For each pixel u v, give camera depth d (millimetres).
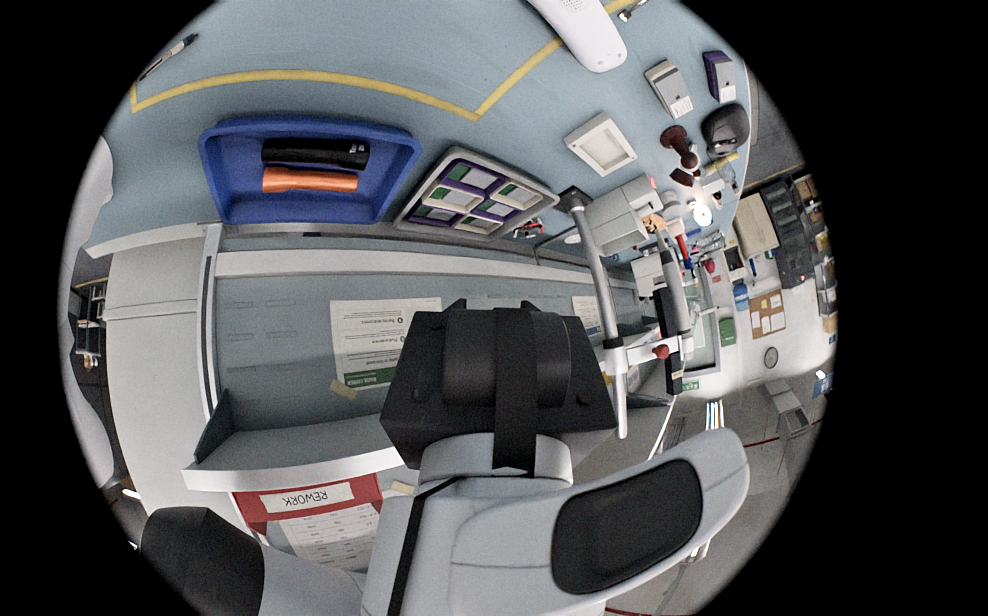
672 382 317
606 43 79
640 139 235
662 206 365
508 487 62
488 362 85
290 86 128
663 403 721
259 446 200
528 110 216
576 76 154
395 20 92
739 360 1633
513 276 602
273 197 274
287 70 108
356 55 121
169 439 212
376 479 202
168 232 216
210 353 243
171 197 161
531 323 90
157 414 208
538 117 226
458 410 87
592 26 66
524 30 106
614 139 243
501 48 131
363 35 101
